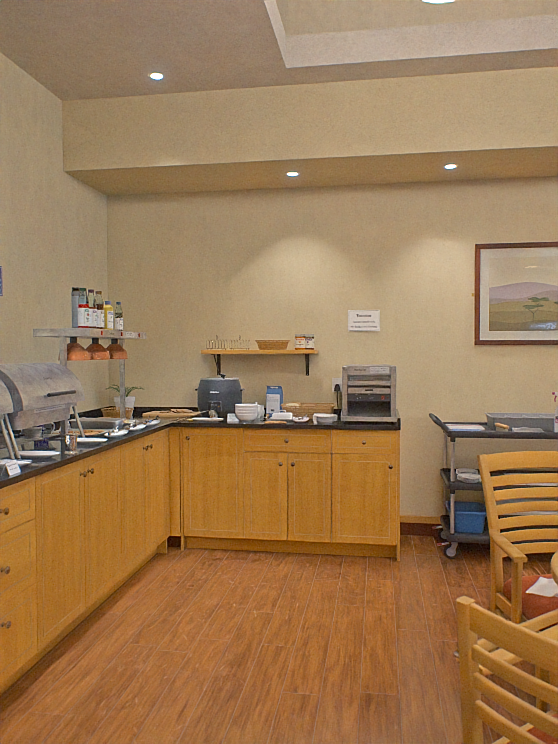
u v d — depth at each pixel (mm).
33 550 2675
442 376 4707
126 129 4294
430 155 4050
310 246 4832
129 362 5088
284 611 3377
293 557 4261
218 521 4369
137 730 2319
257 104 4149
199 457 4376
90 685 2633
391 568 4040
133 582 3808
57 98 4300
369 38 3780
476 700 1299
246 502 4334
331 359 4833
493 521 2574
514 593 2320
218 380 4535
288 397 4894
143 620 3269
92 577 3227
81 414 4611
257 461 4313
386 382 4253
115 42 3540
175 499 4415
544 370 4593
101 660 2846
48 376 3171
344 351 4816
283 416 4427
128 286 5070
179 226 4989
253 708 2460
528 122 3889
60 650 2943
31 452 2979
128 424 4114
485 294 4632
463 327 4673
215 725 2349
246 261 4913
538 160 4163
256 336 4919
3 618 2462
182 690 2592
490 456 2646
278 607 3430
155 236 5022
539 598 2325
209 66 3842
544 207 4559
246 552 4370
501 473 4579
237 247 4921
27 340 3939
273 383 4909
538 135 3882
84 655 2894
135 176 4515
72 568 3016
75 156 4357
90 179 4591
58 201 4316
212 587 3723
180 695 2555
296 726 2341
